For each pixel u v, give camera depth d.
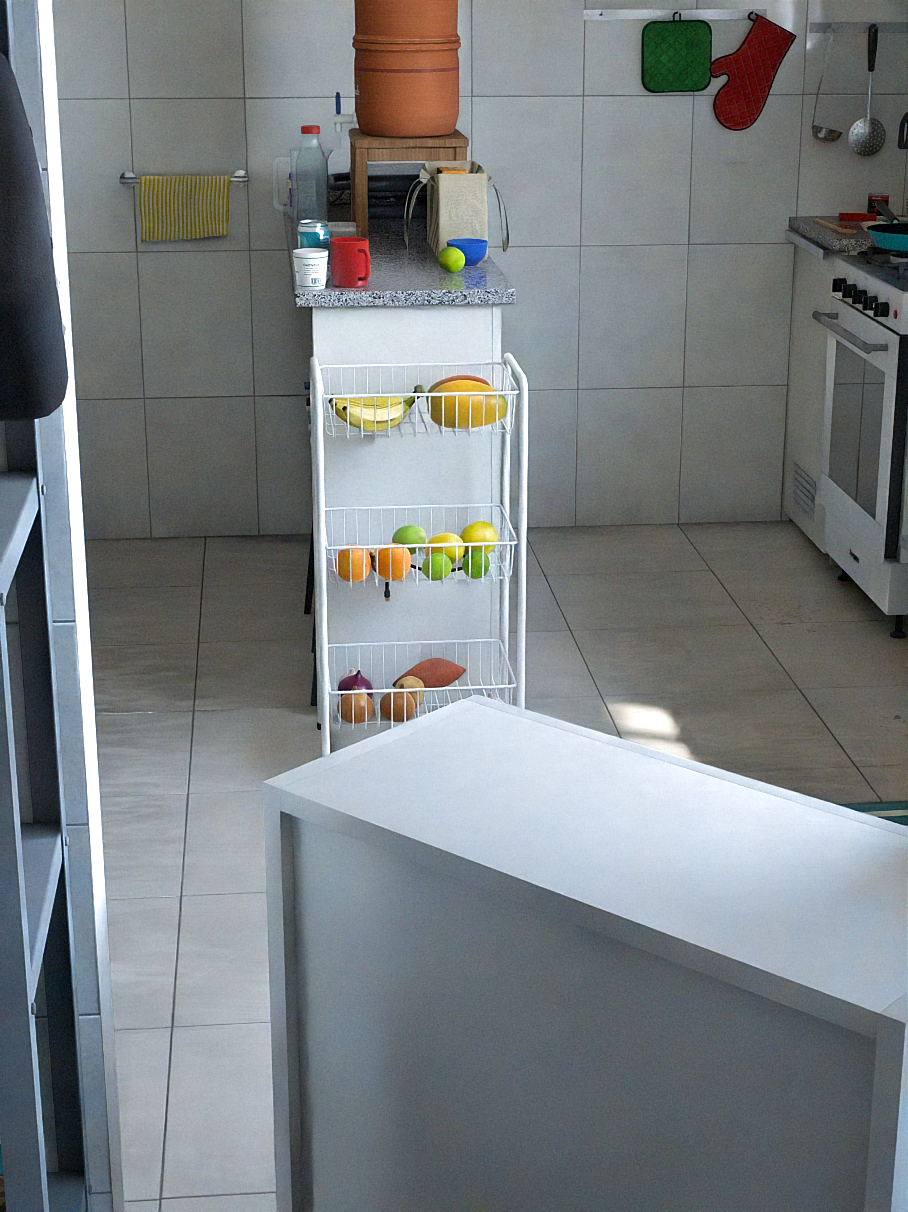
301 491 5.684
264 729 4.307
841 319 5.044
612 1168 1.938
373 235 4.852
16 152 0.505
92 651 4.778
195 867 3.665
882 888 1.883
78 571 1.872
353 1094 2.172
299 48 5.307
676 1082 1.856
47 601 1.793
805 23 5.423
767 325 5.673
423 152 4.728
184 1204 2.688
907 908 1.844
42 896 1.739
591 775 2.137
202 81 5.308
